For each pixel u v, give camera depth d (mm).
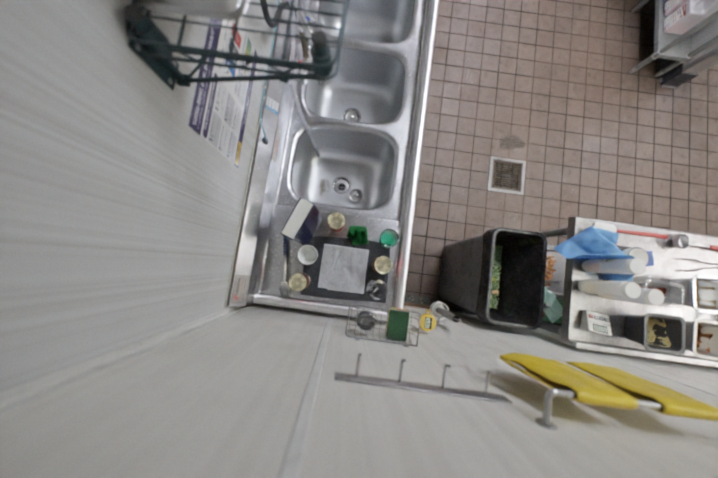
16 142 308
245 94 861
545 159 2170
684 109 2229
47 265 358
